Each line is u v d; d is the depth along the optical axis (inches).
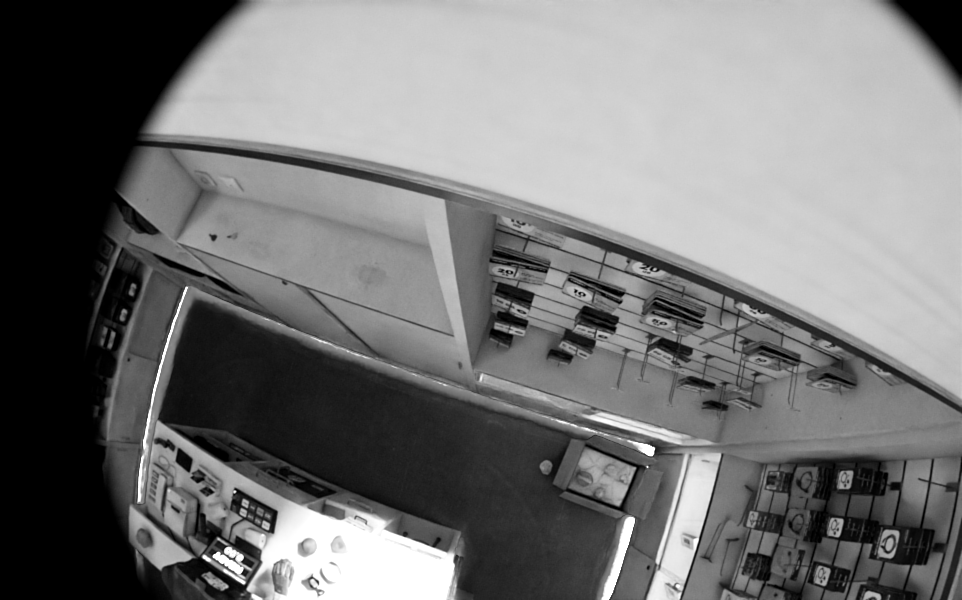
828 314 19.07
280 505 56.32
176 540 49.16
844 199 11.57
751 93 9.30
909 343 18.23
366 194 38.01
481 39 9.81
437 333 52.44
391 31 9.64
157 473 49.85
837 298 17.40
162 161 31.72
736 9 6.91
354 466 89.99
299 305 58.57
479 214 28.98
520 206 18.11
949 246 10.65
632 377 67.67
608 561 95.60
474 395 98.34
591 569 94.55
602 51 9.52
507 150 14.94
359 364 94.86
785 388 54.18
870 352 20.53
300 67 11.18
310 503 62.89
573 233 19.04
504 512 94.13
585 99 11.53
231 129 15.30
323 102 13.31
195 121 14.34
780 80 8.46
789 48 7.36
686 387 58.06
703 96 10.06
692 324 37.41
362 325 62.66
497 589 89.92
